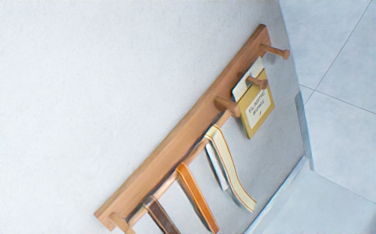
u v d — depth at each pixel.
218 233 1.009
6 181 0.655
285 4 2.807
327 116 2.075
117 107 0.709
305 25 2.574
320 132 2.045
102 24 0.646
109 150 0.731
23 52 0.602
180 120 0.793
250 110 0.821
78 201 0.736
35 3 0.588
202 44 0.760
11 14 0.577
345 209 0.987
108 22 0.650
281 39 0.882
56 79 0.639
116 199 0.755
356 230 0.931
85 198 0.742
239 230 1.063
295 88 0.976
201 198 0.799
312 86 2.258
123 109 0.716
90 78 0.666
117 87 0.696
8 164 0.647
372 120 1.880
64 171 0.700
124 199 0.764
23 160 0.657
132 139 0.748
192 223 0.931
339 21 2.410
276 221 1.100
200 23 0.741
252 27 0.817
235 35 0.798
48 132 0.662
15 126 0.632
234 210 1.010
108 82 0.684
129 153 0.756
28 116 0.637
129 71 0.697
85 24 0.633
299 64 2.417
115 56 0.675
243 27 0.803
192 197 0.811
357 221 0.944
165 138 0.783
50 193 0.702
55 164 0.687
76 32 0.630
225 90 0.805
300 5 2.710
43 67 0.623
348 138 1.914
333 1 2.540
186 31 0.731
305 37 2.514
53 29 0.612
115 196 0.760
